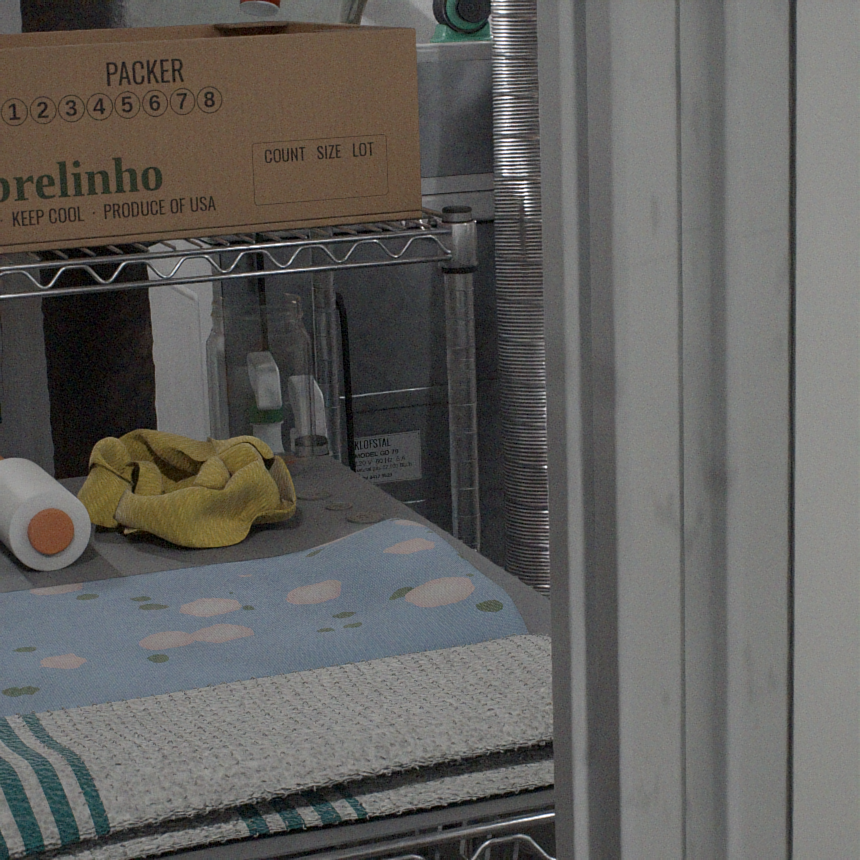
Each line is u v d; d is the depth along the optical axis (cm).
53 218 173.5
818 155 20.8
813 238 21.0
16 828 87.5
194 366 257.2
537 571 246.9
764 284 21.3
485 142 253.6
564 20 21.4
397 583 119.9
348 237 178.8
